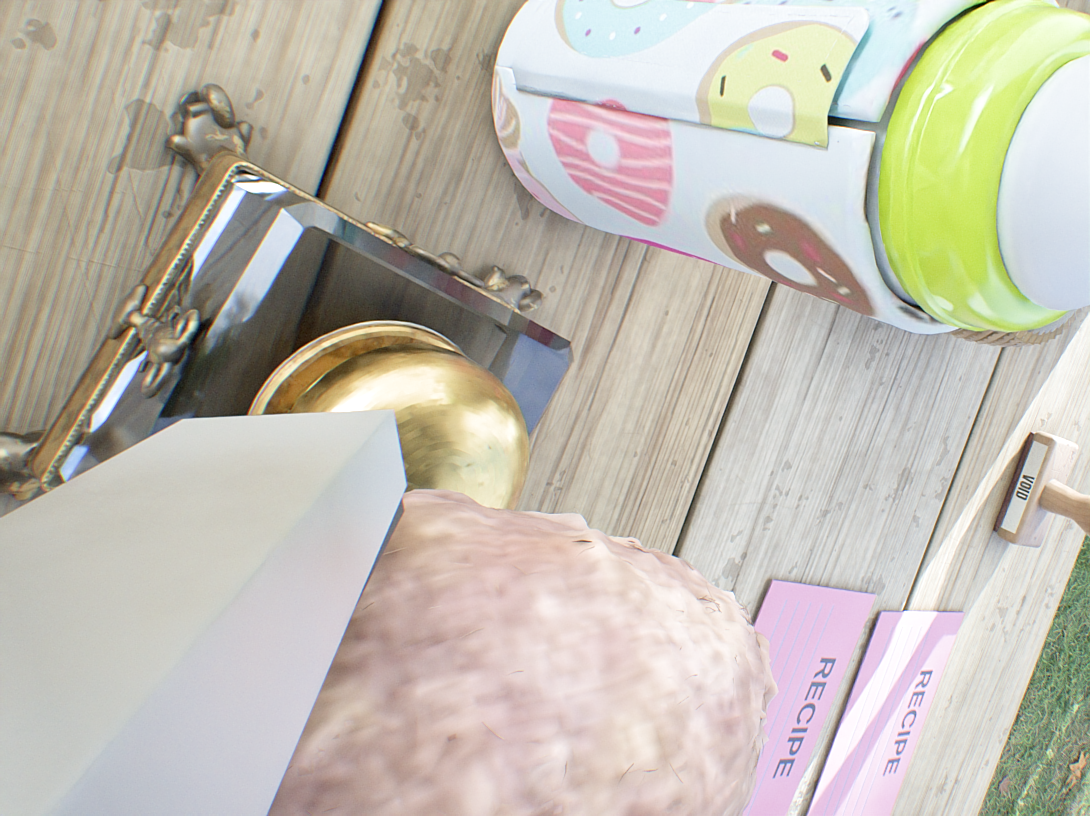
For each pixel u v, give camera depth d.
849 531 0.453
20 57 0.208
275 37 0.239
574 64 0.241
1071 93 0.172
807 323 0.395
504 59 0.270
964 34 0.179
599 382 0.334
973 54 0.176
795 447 0.411
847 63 0.182
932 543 0.505
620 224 0.263
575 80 0.241
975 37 0.179
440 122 0.273
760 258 0.221
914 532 0.490
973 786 0.614
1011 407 0.518
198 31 0.228
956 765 0.590
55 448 0.216
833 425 0.424
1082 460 0.590
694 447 0.373
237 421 0.060
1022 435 0.534
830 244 0.195
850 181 0.184
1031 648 0.615
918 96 0.178
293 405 0.205
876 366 0.433
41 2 0.208
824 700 0.473
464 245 0.288
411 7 0.259
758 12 0.206
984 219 0.176
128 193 0.228
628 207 0.249
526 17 0.269
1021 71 0.173
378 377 0.194
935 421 0.475
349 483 0.053
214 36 0.231
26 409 0.226
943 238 0.179
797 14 0.198
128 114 0.224
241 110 0.239
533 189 0.285
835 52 0.184
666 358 0.351
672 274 0.343
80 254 0.225
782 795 0.471
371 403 0.191
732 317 0.367
